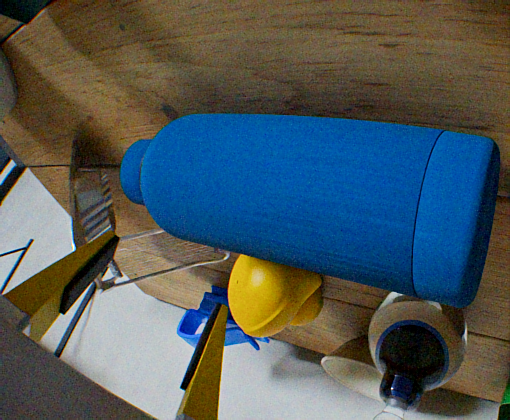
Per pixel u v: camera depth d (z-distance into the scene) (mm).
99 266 104
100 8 167
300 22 155
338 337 450
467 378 417
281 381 535
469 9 129
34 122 294
